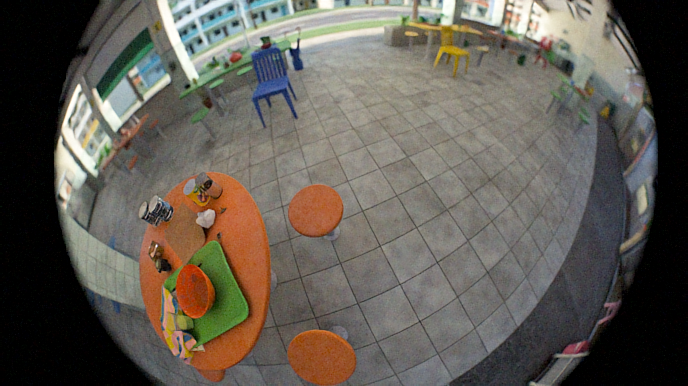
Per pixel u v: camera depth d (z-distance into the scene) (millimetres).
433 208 1271
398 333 751
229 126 2184
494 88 2435
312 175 1547
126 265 394
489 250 996
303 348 451
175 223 506
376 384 509
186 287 316
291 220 834
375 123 1923
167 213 500
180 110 2661
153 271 345
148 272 332
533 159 1446
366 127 1891
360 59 3233
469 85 2458
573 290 469
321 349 453
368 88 2426
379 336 750
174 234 473
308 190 940
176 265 393
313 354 436
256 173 1605
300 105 2282
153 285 303
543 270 751
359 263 1071
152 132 2468
